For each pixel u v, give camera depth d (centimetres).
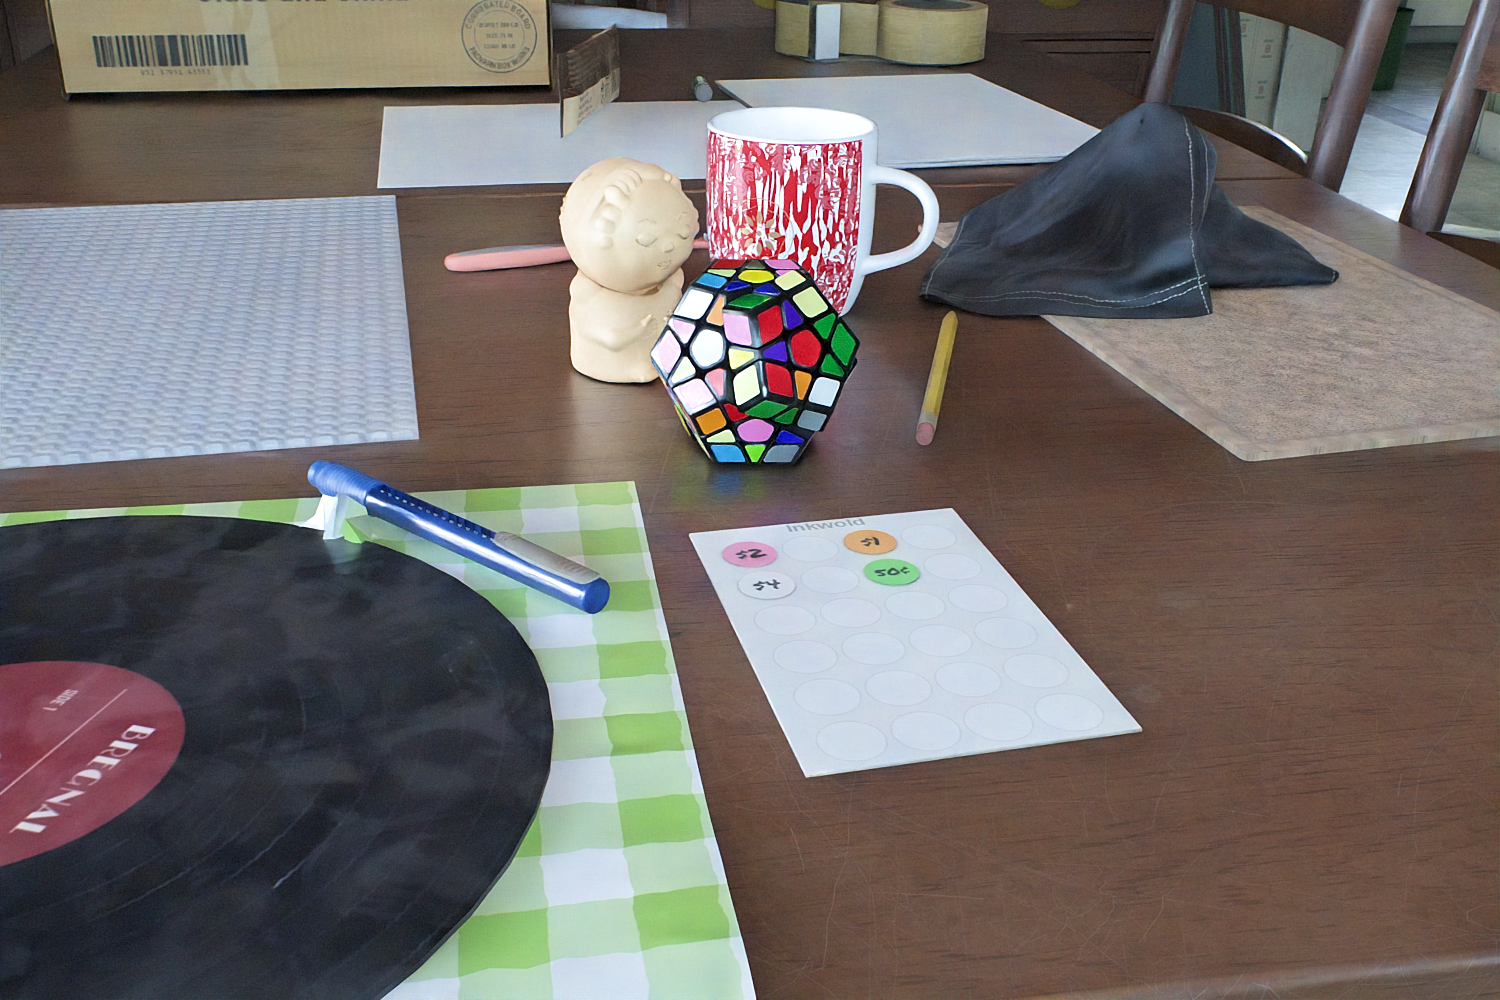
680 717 43.1
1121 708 43.9
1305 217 96.3
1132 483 58.5
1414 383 68.1
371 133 114.2
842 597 49.6
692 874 36.5
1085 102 131.1
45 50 145.8
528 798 39.1
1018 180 104.1
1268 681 45.6
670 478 58.2
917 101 126.7
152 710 42.5
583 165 105.7
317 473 55.2
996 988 33.7
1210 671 46.0
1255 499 57.4
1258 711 44.1
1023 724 43.0
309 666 44.7
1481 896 36.8
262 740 41.2
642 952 33.9
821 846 38.1
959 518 55.2
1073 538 54.1
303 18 124.1
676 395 57.3
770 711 43.6
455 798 39.0
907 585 50.4
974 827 38.9
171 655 45.2
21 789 39.1
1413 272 85.5
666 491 57.1
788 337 56.4
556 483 57.6
